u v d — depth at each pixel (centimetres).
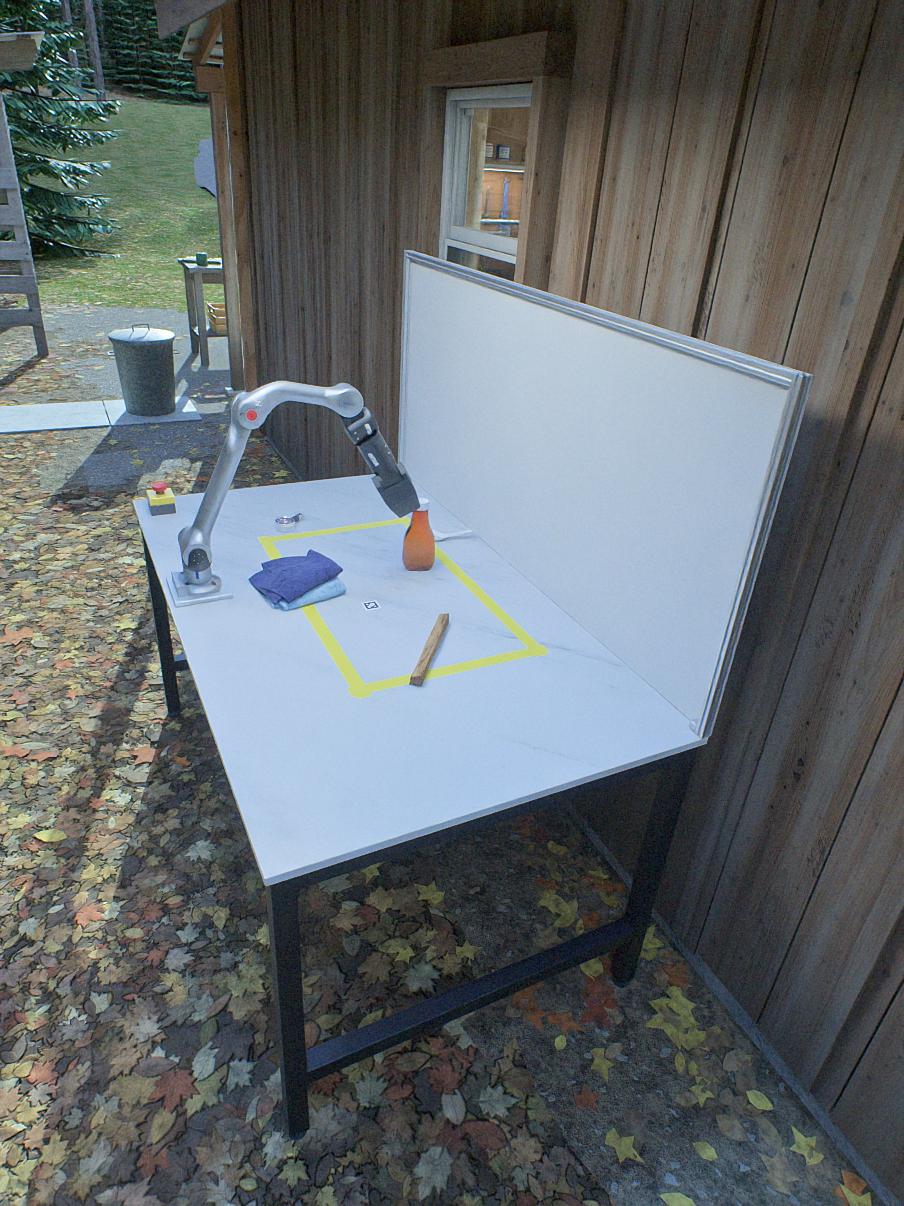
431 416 242.2
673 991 190.5
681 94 153.0
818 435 135.9
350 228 323.1
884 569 130.6
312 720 149.9
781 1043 171.9
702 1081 172.2
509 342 194.5
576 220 188.8
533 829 234.1
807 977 161.6
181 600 183.0
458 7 220.8
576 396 173.5
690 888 189.3
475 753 144.7
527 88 193.4
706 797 180.9
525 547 204.5
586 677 168.6
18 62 664.9
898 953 140.6
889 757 135.7
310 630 177.7
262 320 481.0
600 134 173.6
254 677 160.7
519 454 199.3
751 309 146.4
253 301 487.0
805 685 149.6
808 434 139.6
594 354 165.3
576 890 215.4
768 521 130.7
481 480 220.0
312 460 432.1
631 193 170.2
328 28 308.9
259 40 392.5
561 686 165.0
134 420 539.8
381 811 130.4
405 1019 157.6
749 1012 179.8
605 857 226.3
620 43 165.9
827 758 147.7
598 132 174.1
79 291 958.5
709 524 143.7
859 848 144.5
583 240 185.1
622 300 178.6
